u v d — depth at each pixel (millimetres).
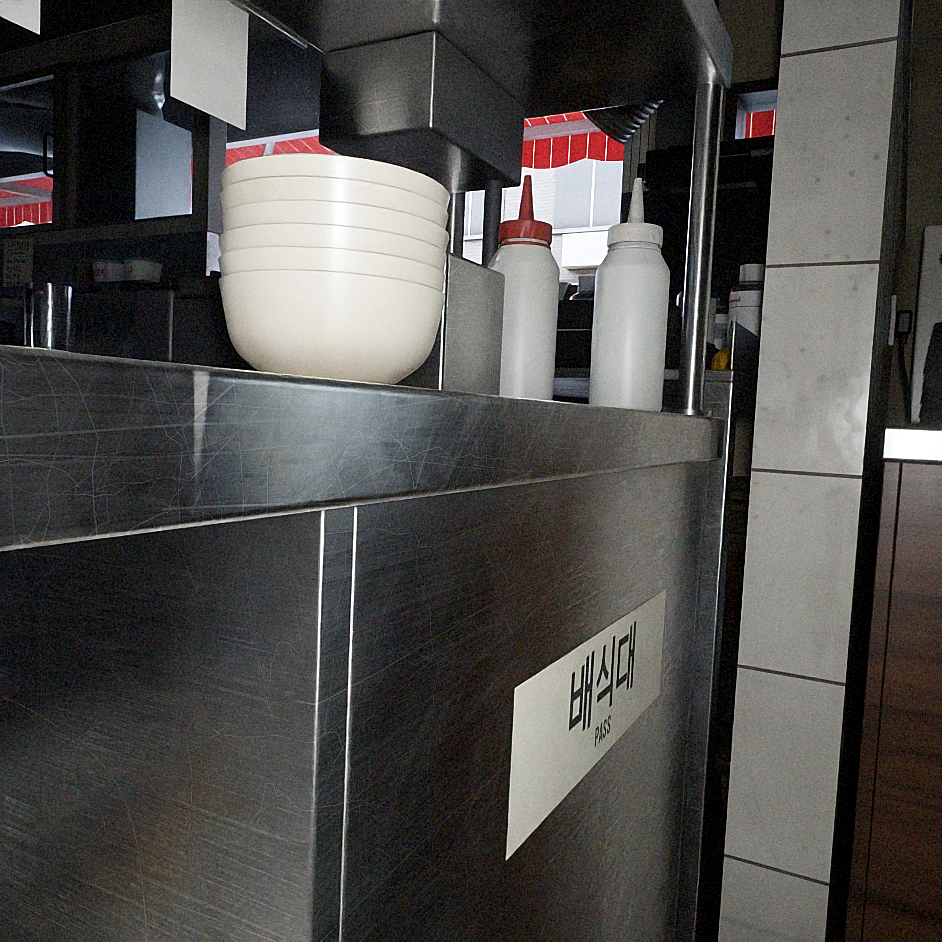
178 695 296
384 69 686
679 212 1791
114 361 176
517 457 362
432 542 325
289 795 273
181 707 295
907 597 818
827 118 765
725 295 1753
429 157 743
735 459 2120
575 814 509
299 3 632
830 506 778
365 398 256
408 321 437
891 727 829
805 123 774
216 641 286
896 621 823
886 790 834
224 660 284
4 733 346
